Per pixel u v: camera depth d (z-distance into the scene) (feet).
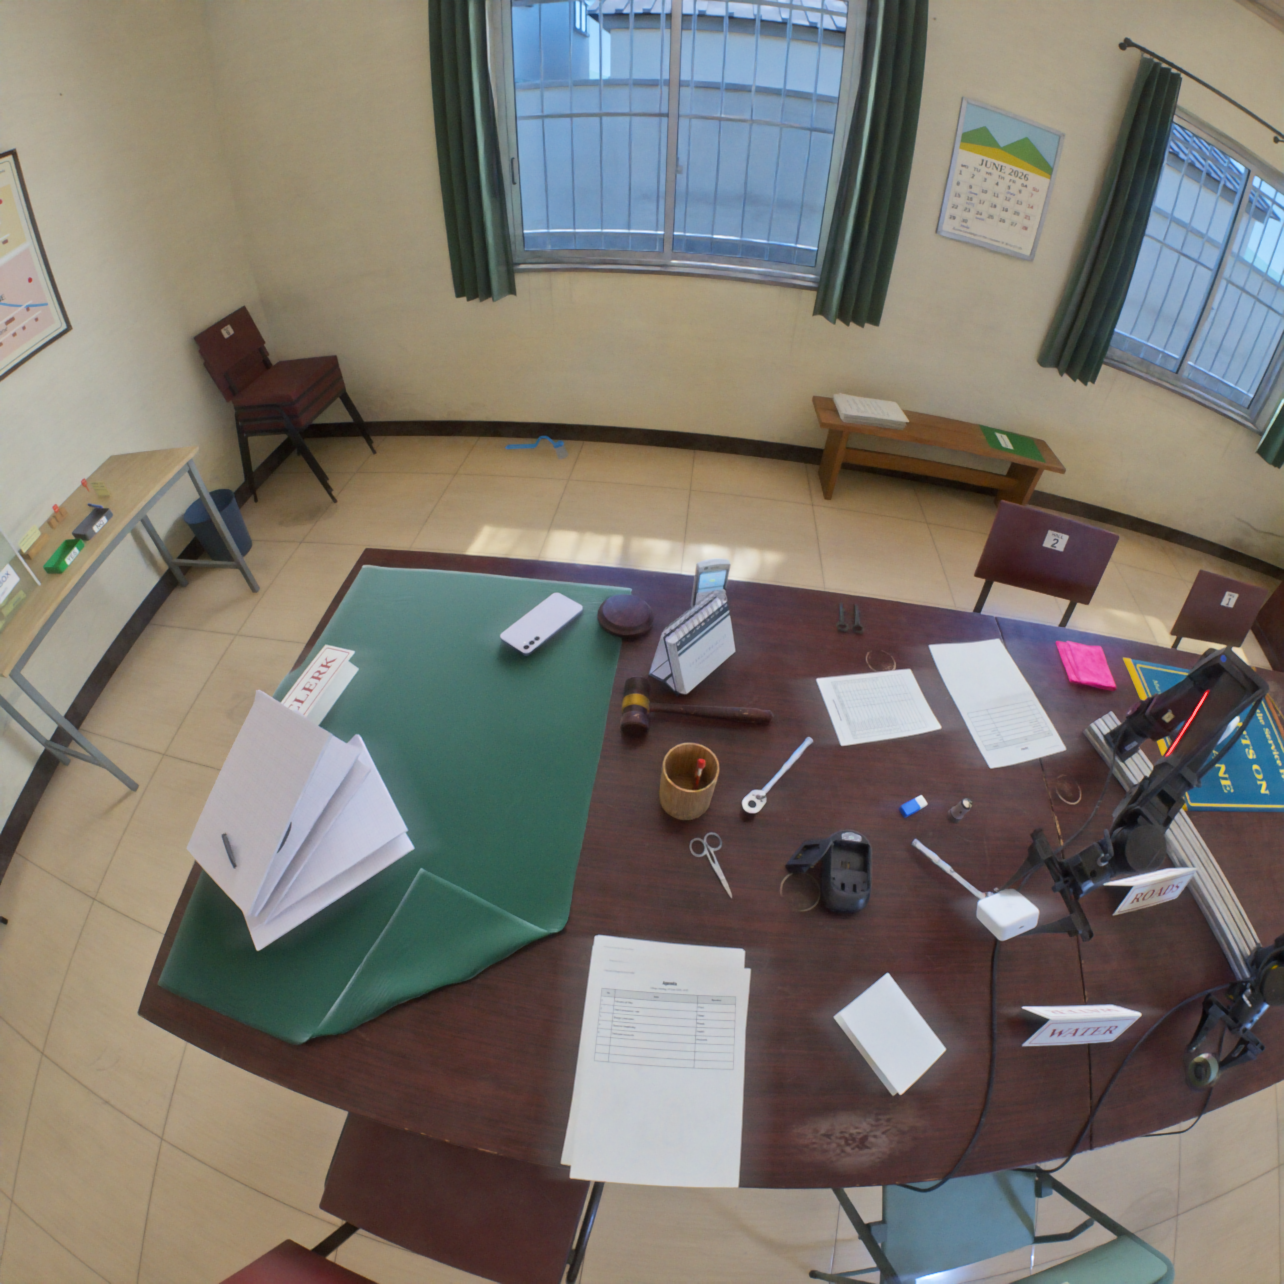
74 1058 3.470
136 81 3.504
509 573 4.102
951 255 6.390
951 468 8.441
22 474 4.534
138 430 6.309
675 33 4.807
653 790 3.056
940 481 9.348
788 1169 1.888
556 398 9.344
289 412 7.580
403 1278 2.853
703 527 8.373
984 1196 2.352
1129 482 8.328
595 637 3.721
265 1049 2.112
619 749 3.212
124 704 6.245
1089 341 6.298
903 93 4.482
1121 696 3.447
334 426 10.139
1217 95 2.786
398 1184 2.365
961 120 4.796
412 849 2.686
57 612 4.217
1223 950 2.204
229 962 2.352
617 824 2.932
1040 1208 2.967
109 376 5.507
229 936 2.437
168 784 5.566
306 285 7.867
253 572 7.818
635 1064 2.157
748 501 8.820
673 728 3.301
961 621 3.873
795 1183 1.845
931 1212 2.348
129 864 4.910
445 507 8.690
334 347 8.816
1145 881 2.363
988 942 2.475
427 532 8.299
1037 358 7.204
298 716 2.636
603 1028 2.254
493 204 6.530
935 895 2.653
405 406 9.721
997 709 3.379
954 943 2.488
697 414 9.248
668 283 7.566
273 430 7.843
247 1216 2.957
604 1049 2.195
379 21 4.441
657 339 8.302
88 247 4.320
